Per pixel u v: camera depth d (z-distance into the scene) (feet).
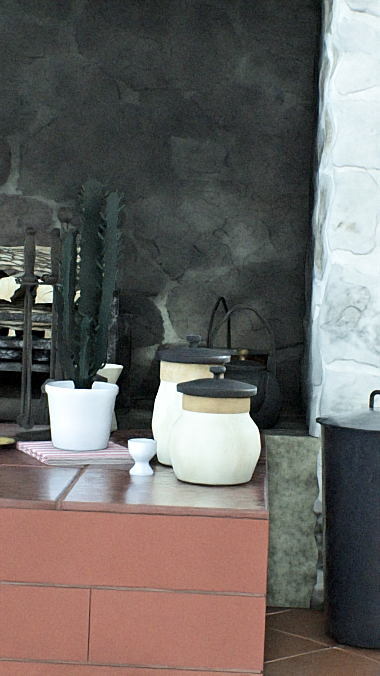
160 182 12.537
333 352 10.163
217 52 12.435
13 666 7.432
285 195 12.474
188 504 7.408
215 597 7.362
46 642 7.416
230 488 7.942
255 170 12.471
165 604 7.376
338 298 10.135
